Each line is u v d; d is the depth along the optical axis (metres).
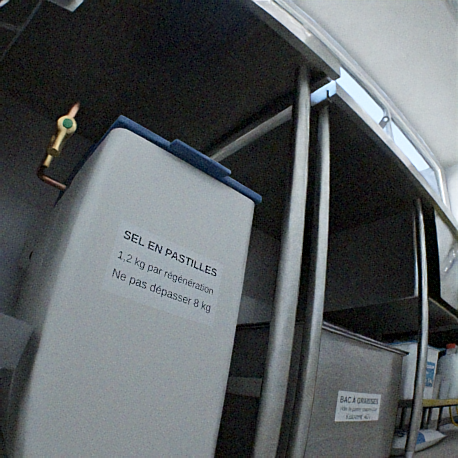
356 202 1.237
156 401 0.402
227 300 0.509
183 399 0.425
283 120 0.920
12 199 0.943
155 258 0.453
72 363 0.352
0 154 0.938
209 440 0.429
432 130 3.454
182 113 0.978
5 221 0.915
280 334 0.512
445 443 1.205
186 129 1.038
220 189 0.553
